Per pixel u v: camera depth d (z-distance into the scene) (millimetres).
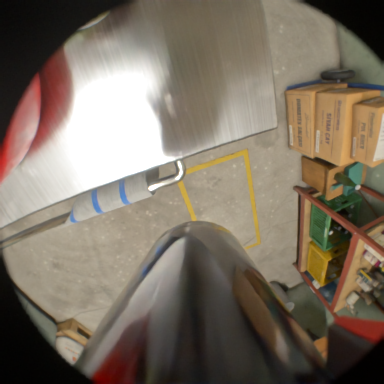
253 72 189
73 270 1291
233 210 1421
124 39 146
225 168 1234
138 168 206
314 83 1103
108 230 1218
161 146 202
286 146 1279
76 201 267
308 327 1844
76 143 176
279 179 1398
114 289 1486
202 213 1357
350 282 1239
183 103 187
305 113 988
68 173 187
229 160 1214
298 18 894
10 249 1067
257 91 200
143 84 169
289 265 1994
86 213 264
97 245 1248
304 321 1906
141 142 194
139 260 1408
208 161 1178
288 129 1201
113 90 164
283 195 1485
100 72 154
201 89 185
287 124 1190
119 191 270
